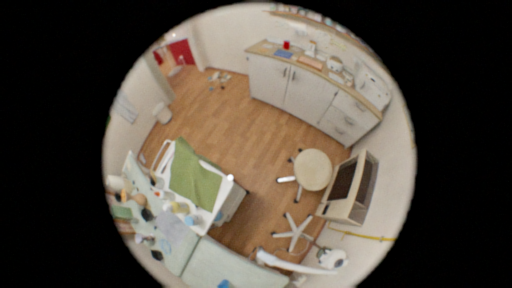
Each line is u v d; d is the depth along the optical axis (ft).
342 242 2.593
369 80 2.069
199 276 1.978
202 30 3.604
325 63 3.074
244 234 4.335
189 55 5.963
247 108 5.753
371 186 2.666
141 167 3.350
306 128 5.465
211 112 5.738
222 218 3.045
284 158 5.104
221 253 2.251
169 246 2.168
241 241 4.254
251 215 4.537
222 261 2.161
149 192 2.555
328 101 3.626
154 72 3.569
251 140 5.314
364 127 3.404
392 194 1.597
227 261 2.166
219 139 5.343
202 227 2.020
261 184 4.844
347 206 2.527
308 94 3.884
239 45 4.443
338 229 3.219
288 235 3.935
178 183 2.225
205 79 6.491
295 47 3.309
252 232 4.358
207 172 2.280
